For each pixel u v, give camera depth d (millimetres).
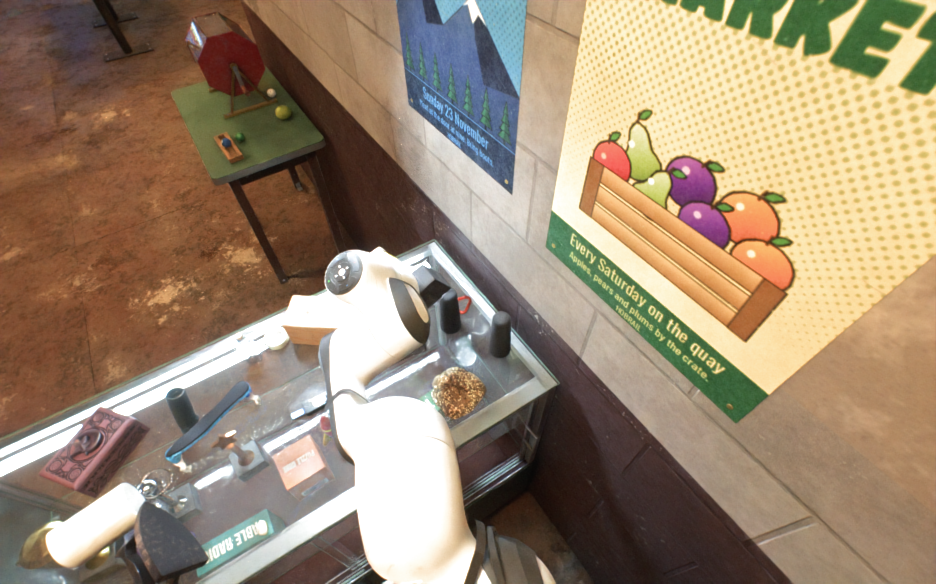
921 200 358
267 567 838
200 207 2940
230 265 2605
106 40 4650
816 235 434
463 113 908
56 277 2605
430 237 1433
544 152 741
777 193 448
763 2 389
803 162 416
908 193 363
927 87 328
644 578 1175
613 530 1210
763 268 496
